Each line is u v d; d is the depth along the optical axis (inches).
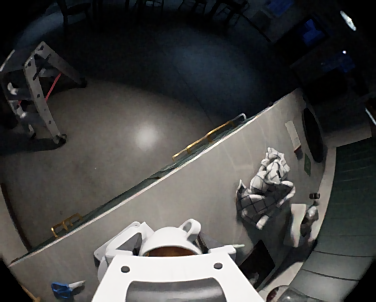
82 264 6.29
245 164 13.82
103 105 43.21
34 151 29.18
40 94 18.73
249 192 12.74
